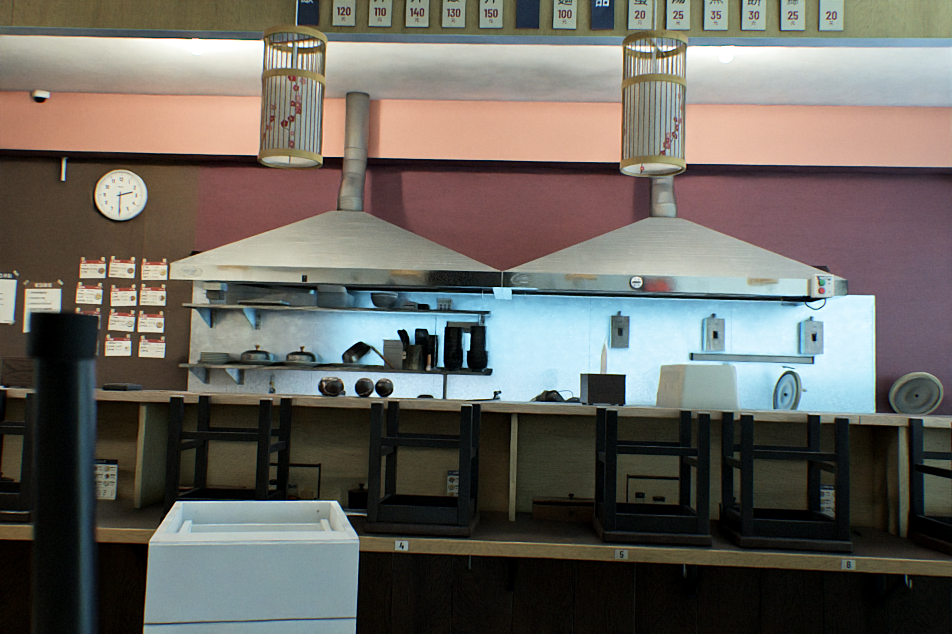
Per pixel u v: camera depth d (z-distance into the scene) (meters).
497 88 5.118
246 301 5.256
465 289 5.390
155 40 4.555
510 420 3.475
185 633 1.794
